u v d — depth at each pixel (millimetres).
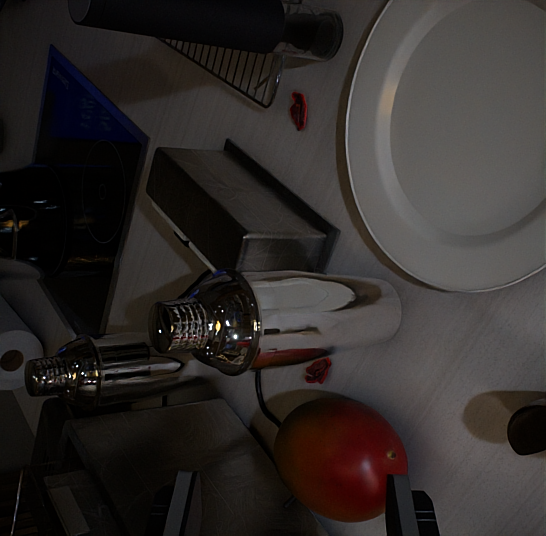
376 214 715
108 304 1241
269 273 652
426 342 699
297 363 667
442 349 684
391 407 739
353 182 737
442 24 655
